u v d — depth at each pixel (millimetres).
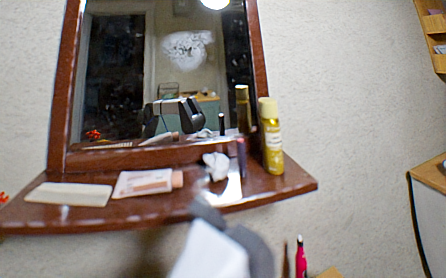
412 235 397
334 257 361
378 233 389
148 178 293
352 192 414
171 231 344
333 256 362
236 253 132
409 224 404
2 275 275
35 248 297
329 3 575
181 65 436
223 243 141
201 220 165
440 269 346
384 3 620
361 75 517
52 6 443
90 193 279
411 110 511
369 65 532
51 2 445
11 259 285
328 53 521
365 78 516
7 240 293
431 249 359
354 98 492
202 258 131
